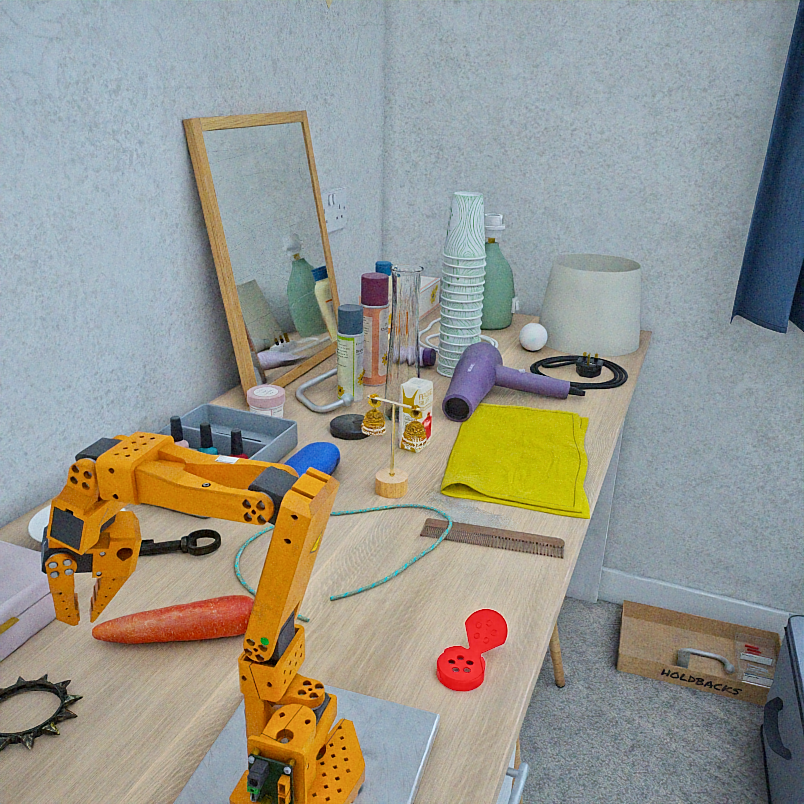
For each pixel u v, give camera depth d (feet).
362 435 3.979
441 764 2.142
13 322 3.113
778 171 4.951
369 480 3.594
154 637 2.509
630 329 5.284
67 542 1.883
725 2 4.990
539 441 4.004
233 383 4.690
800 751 4.407
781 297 4.947
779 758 4.844
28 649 2.519
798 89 4.753
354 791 1.960
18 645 2.509
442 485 3.519
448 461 3.782
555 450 3.908
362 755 2.038
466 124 5.851
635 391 6.083
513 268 6.102
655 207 5.560
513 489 3.529
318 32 4.930
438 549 3.092
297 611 1.978
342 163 5.540
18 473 3.268
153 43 3.583
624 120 5.439
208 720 2.263
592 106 5.484
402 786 2.013
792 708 4.711
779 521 6.023
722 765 5.231
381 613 2.720
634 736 5.427
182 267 4.046
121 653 2.509
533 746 5.318
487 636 2.523
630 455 6.284
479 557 3.049
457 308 4.654
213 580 2.870
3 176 2.960
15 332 3.130
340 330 4.276
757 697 5.721
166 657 2.496
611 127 5.485
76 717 2.265
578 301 5.197
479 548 3.106
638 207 5.602
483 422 4.207
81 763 2.120
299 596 1.917
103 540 1.972
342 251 5.781
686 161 5.384
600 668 6.027
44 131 3.100
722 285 5.576
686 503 6.251
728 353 5.724
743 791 5.052
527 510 3.386
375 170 6.086
